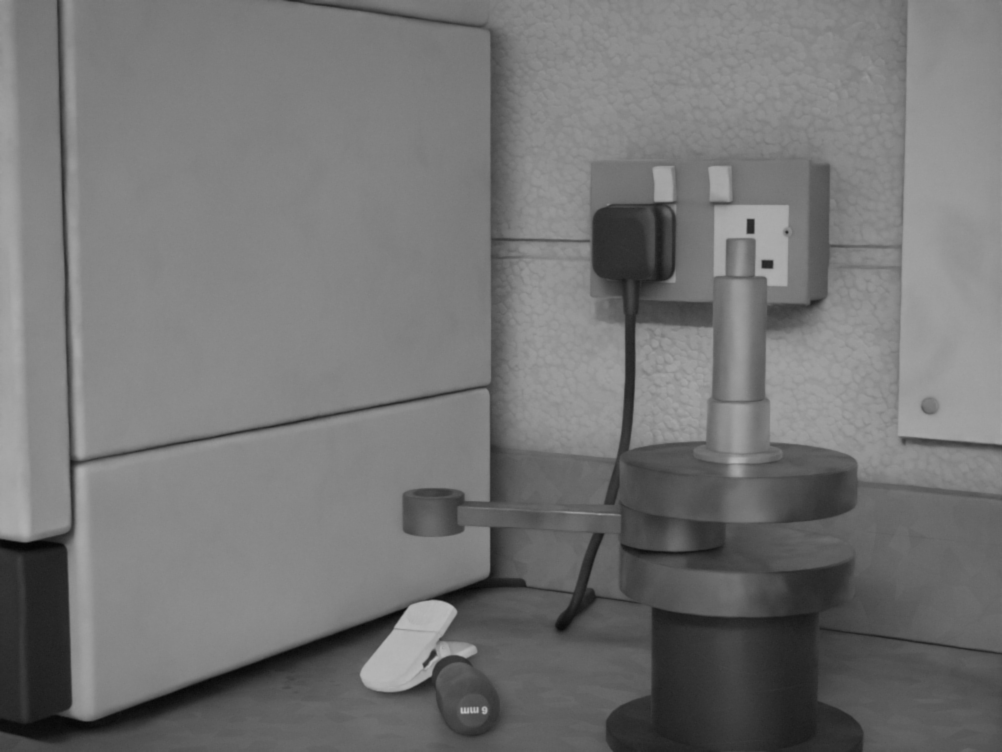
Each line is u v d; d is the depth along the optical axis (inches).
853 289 40.67
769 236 40.08
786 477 30.24
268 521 36.22
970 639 39.27
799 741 31.77
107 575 32.27
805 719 31.86
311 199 36.81
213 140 34.06
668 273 41.25
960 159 38.56
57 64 30.58
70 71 30.79
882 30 39.70
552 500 44.82
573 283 44.67
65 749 32.46
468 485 42.77
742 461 31.51
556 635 40.66
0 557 31.20
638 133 43.26
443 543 41.96
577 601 40.46
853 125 40.30
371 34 38.27
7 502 30.72
